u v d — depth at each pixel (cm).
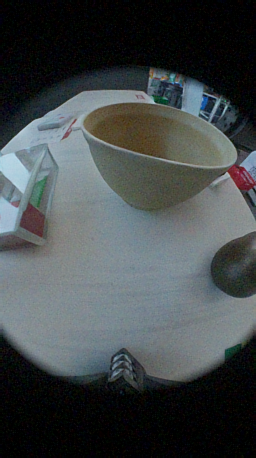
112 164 7.5
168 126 13.9
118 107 11.3
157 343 9.8
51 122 28.0
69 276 12.4
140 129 14.8
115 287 12.2
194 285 12.6
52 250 13.6
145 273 13.1
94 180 19.0
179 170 5.9
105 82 66.8
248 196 149.0
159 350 9.5
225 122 11.5
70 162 21.1
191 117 11.4
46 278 12.1
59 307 10.9
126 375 5.9
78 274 12.6
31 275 12.0
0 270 11.7
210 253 14.4
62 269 12.7
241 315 10.8
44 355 8.4
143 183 7.8
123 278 12.7
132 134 15.2
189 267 13.5
